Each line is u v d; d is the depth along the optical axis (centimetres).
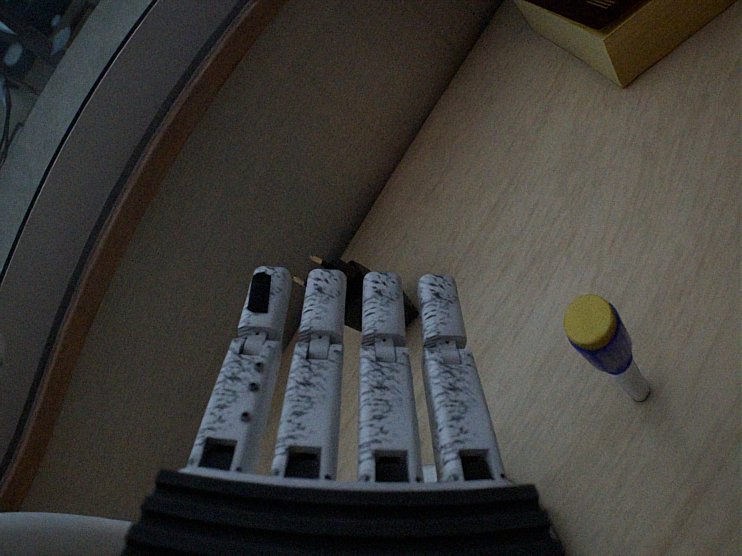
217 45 28.8
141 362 33.6
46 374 29.0
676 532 13.6
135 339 32.6
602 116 25.2
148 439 36.2
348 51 34.1
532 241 25.8
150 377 34.5
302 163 35.8
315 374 11.1
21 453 27.2
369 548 5.7
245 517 6.0
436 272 30.6
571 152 26.1
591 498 16.8
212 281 35.0
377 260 35.9
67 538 10.6
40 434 27.7
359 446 9.4
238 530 5.8
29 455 27.6
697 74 20.6
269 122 32.8
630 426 17.1
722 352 15.1
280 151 34.3
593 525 16.1
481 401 10.5
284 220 36.8
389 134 39.5
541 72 31.0
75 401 30.9
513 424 21.7
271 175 34.6
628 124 23.4
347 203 39.7
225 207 33.4
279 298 13.5
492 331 25.3
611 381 18.8
